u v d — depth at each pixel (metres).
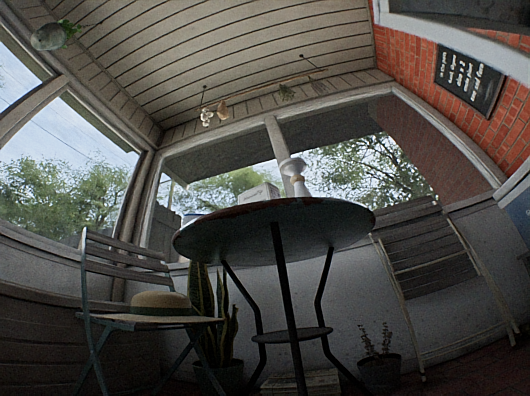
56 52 1.058
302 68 1.862
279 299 0.934
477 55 0.105
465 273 0.606
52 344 0.398
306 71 1.897
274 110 1.924
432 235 0.776
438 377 0.370
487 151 0.916
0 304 0.318
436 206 0.871
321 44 1.625
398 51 1.323
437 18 0.170
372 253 0.915
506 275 0.560
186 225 0.459
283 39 1.579
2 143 0.764
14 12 0.592
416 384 0.387
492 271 0.609
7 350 0.246
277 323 0.860
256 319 0.531
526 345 0.241
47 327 0.419
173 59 1.653
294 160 0.744
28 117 0.943
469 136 1.039
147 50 1.523
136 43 1.438
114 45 1.402
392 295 0.763
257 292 0.991
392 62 1.506
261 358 0.451
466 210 0.824
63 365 0.374
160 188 1.850
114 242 0.757
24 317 0.369
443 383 0.317
